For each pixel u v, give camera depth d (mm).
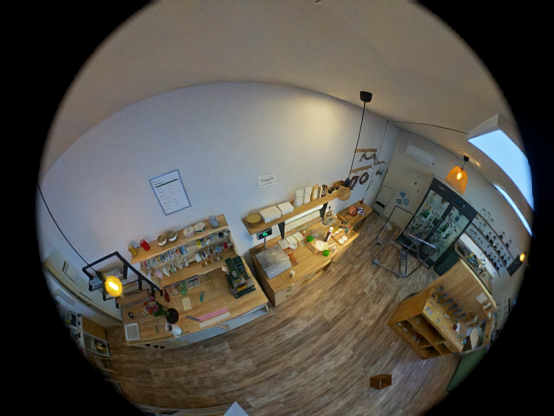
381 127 1862
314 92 940
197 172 844
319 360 1183
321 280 2276
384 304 1770
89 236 357
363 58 209
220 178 977
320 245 1801
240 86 655
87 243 340
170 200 809
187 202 905
